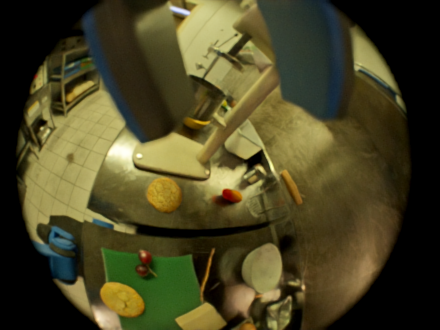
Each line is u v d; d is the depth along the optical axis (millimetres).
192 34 892
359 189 152
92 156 736
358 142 172
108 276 69
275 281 181
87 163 667
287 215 385
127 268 107
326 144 303
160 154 295
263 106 668
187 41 978
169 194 247
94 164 725
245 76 959
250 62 908
